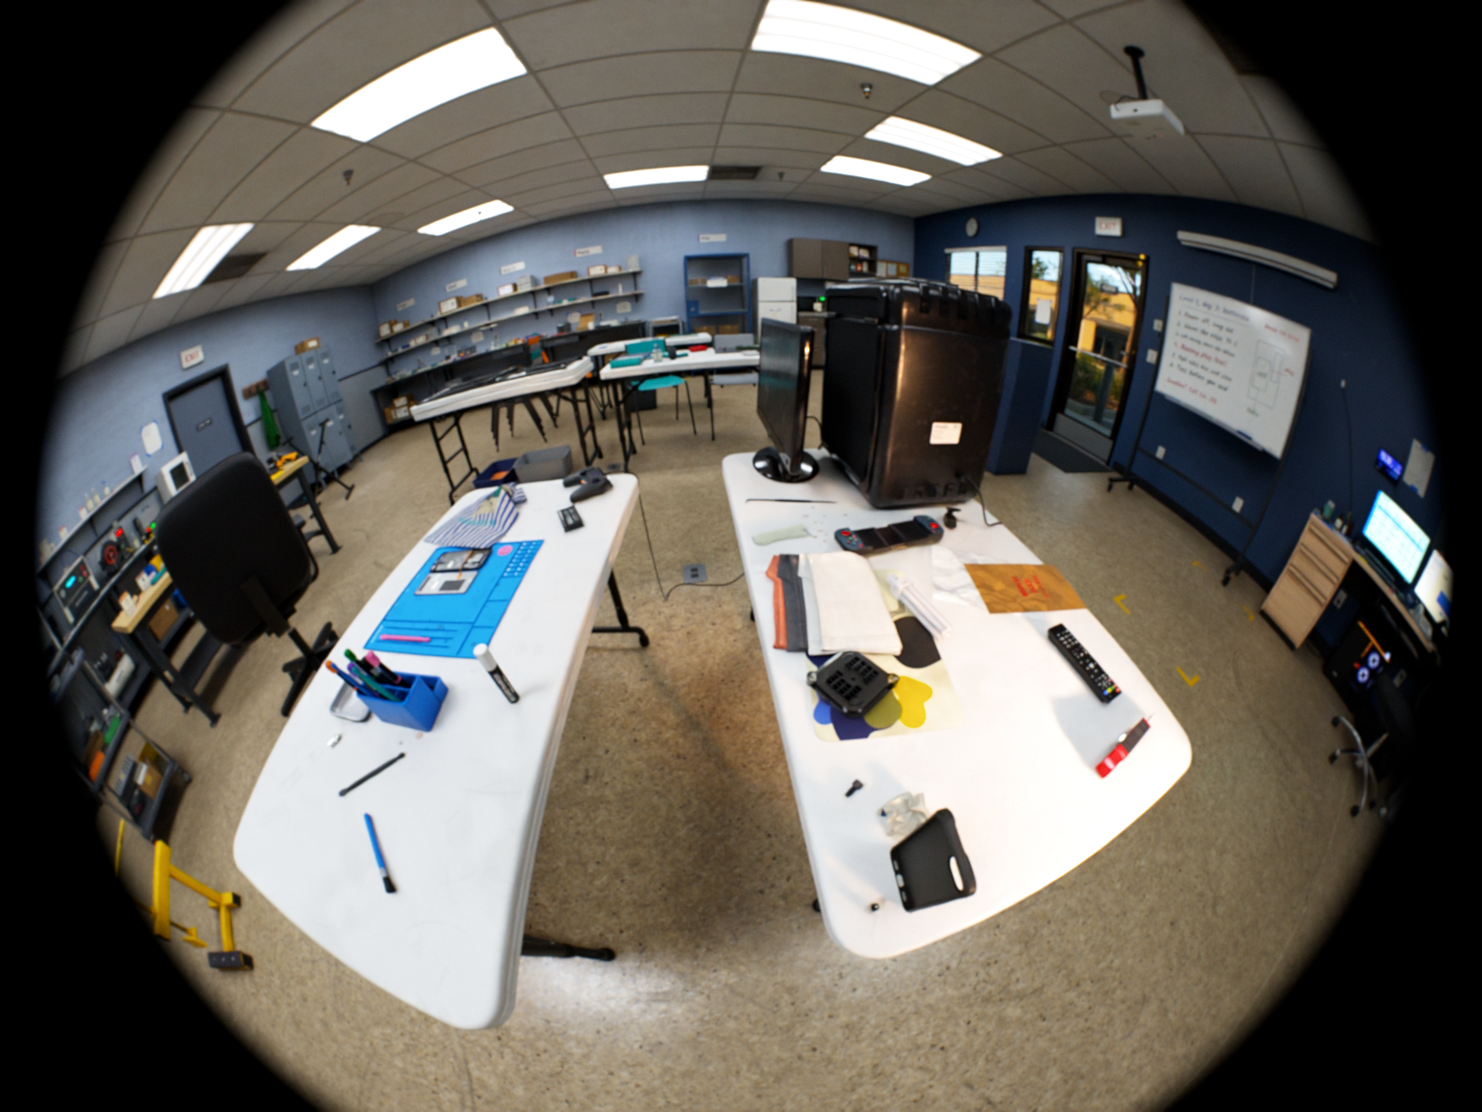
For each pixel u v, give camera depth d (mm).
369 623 589
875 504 865
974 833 314
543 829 797
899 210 4498
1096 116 752
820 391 4480
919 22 606
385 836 274
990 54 671
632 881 709
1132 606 1326
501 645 570
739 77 1354
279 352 2279
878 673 491
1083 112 785
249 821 174
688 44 963
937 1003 393
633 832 821
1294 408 635
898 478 817
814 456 1164
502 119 1307
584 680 1235
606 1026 382
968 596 634
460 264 4164
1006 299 3611
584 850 765
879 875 296
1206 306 1095
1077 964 341
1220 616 1124
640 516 2130
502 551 789
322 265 2079
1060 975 338
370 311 3953
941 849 229
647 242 4676
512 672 525
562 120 1586
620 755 1011
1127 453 2521
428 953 173
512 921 246
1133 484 2339
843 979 492
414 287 4113
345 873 207
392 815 301
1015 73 747
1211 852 360
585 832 807
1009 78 816
